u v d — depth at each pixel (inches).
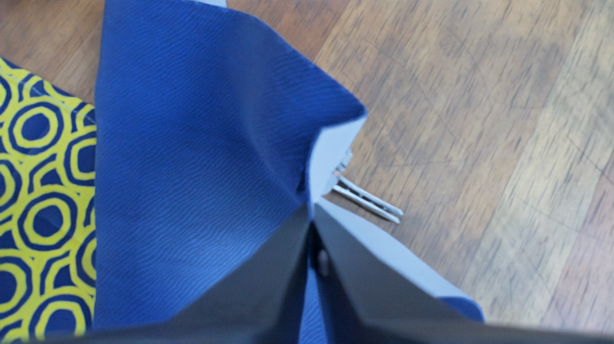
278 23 7.64
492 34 7.49
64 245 6.72
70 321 6.44
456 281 6.49
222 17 6.14
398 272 2.46
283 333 2.33
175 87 6.70
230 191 6.76
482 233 6.66
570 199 6.76
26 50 7.61
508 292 6.44
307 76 4.45
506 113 7.13
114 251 5.93
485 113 7.14
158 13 6.38
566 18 7.54
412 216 6.75
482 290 6.45
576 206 6.73
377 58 7.43
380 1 7.70
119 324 5.73
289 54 4.62
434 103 7.20
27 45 7.64
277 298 2.16
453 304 5.81
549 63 7.33
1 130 7.22
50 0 7.85
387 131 7.10
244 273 2.46
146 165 6.40
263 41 5.19
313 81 4.42
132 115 6.45
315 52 7.48
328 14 7.66
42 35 7.68
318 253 3.37
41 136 7.16
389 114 7.17
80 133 7.17
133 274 5.89
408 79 7.32
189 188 6.60
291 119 4.54
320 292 3.42
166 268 6.06
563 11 7.57
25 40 7.66
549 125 7.06
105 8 6.63
